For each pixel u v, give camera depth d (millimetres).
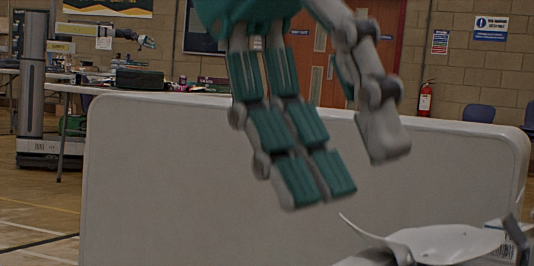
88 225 1617
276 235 1461
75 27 6544
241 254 1493
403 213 1366
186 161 1514
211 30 418
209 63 11755
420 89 10296
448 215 1337
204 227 1516
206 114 1485
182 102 1501
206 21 416
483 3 9930
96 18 12567
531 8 9687
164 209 1545
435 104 10339
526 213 6467
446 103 10274
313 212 1428
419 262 861
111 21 12446
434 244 960
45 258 3743
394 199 1369
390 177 1367
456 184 1325
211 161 1493
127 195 1573
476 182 1313
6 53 13444
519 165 1283
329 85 11139
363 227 1396
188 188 1519
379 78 364
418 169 1347
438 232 978
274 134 408
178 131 1512
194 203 1518
